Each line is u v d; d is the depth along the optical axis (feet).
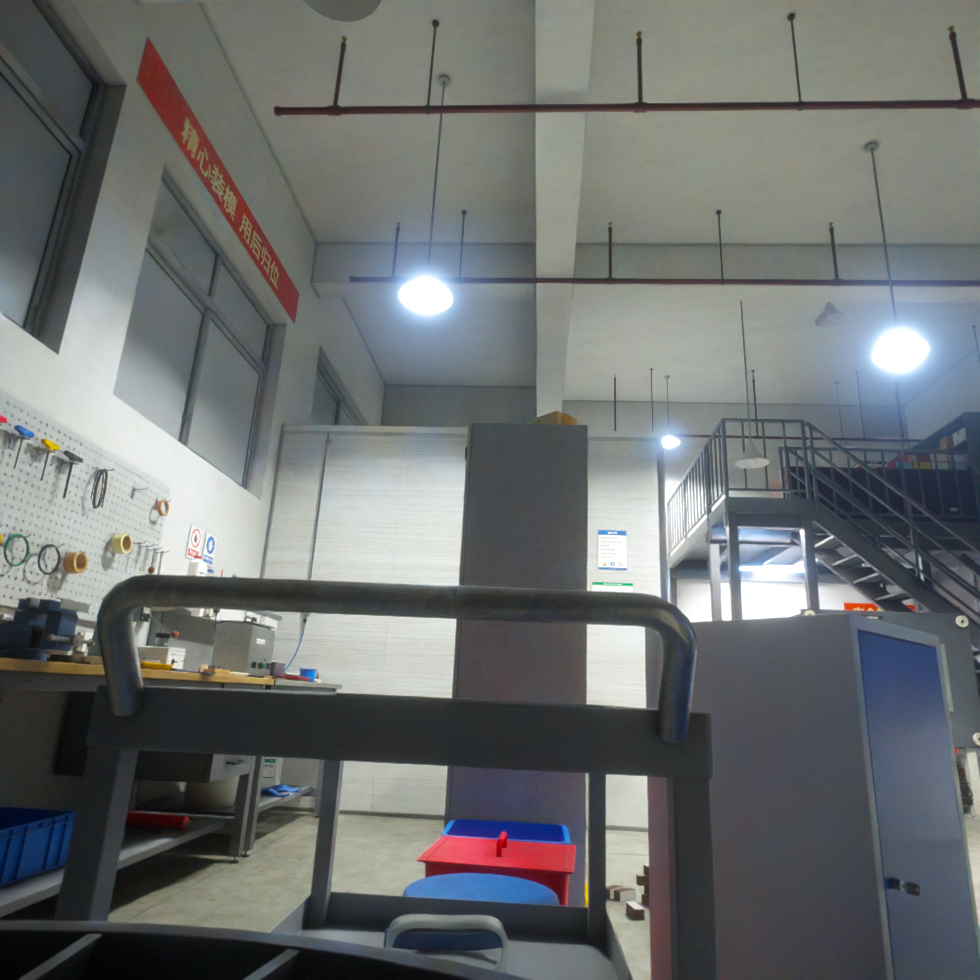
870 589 25.600
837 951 4.106
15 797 9.281
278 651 16.618
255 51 14.528
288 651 16.604
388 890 9.687
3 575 8.872
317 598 1.530
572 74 12.449
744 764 4.785
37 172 9.958
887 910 4.054
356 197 18.686
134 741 1.664
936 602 23.160
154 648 11.185
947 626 20.925
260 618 15.182
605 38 13.887
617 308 29.370
